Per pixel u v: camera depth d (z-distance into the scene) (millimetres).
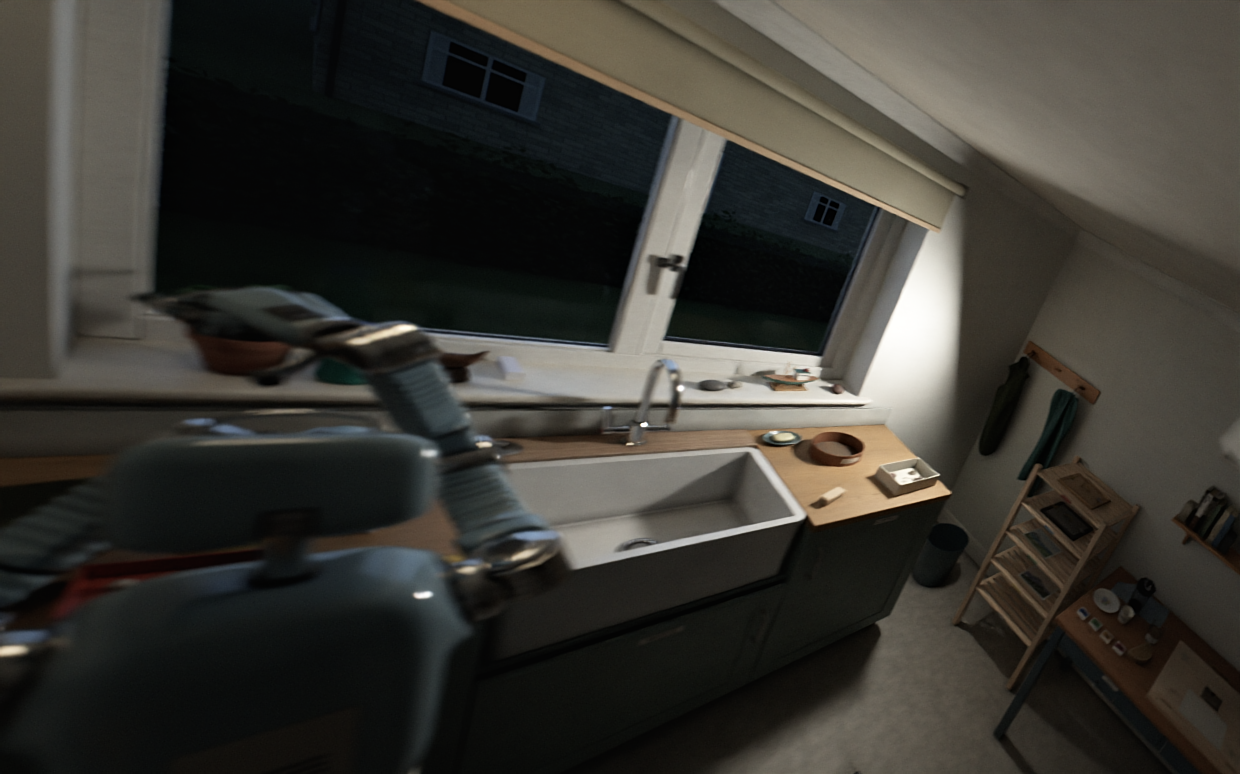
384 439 517
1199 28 293
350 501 491
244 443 442
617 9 915
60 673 376
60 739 375
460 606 603
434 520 888
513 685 941
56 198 608
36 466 651
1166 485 2274
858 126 1360
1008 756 1861
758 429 1634
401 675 544
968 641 2254
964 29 536
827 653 1847
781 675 1687
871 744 1644
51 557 501
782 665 1627
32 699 369
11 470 632
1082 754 2036
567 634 1007
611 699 1149
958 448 2737
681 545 1118
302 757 497
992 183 1913
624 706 1191
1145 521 2315
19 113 556
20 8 528
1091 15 351
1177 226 957
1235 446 448
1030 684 1837
